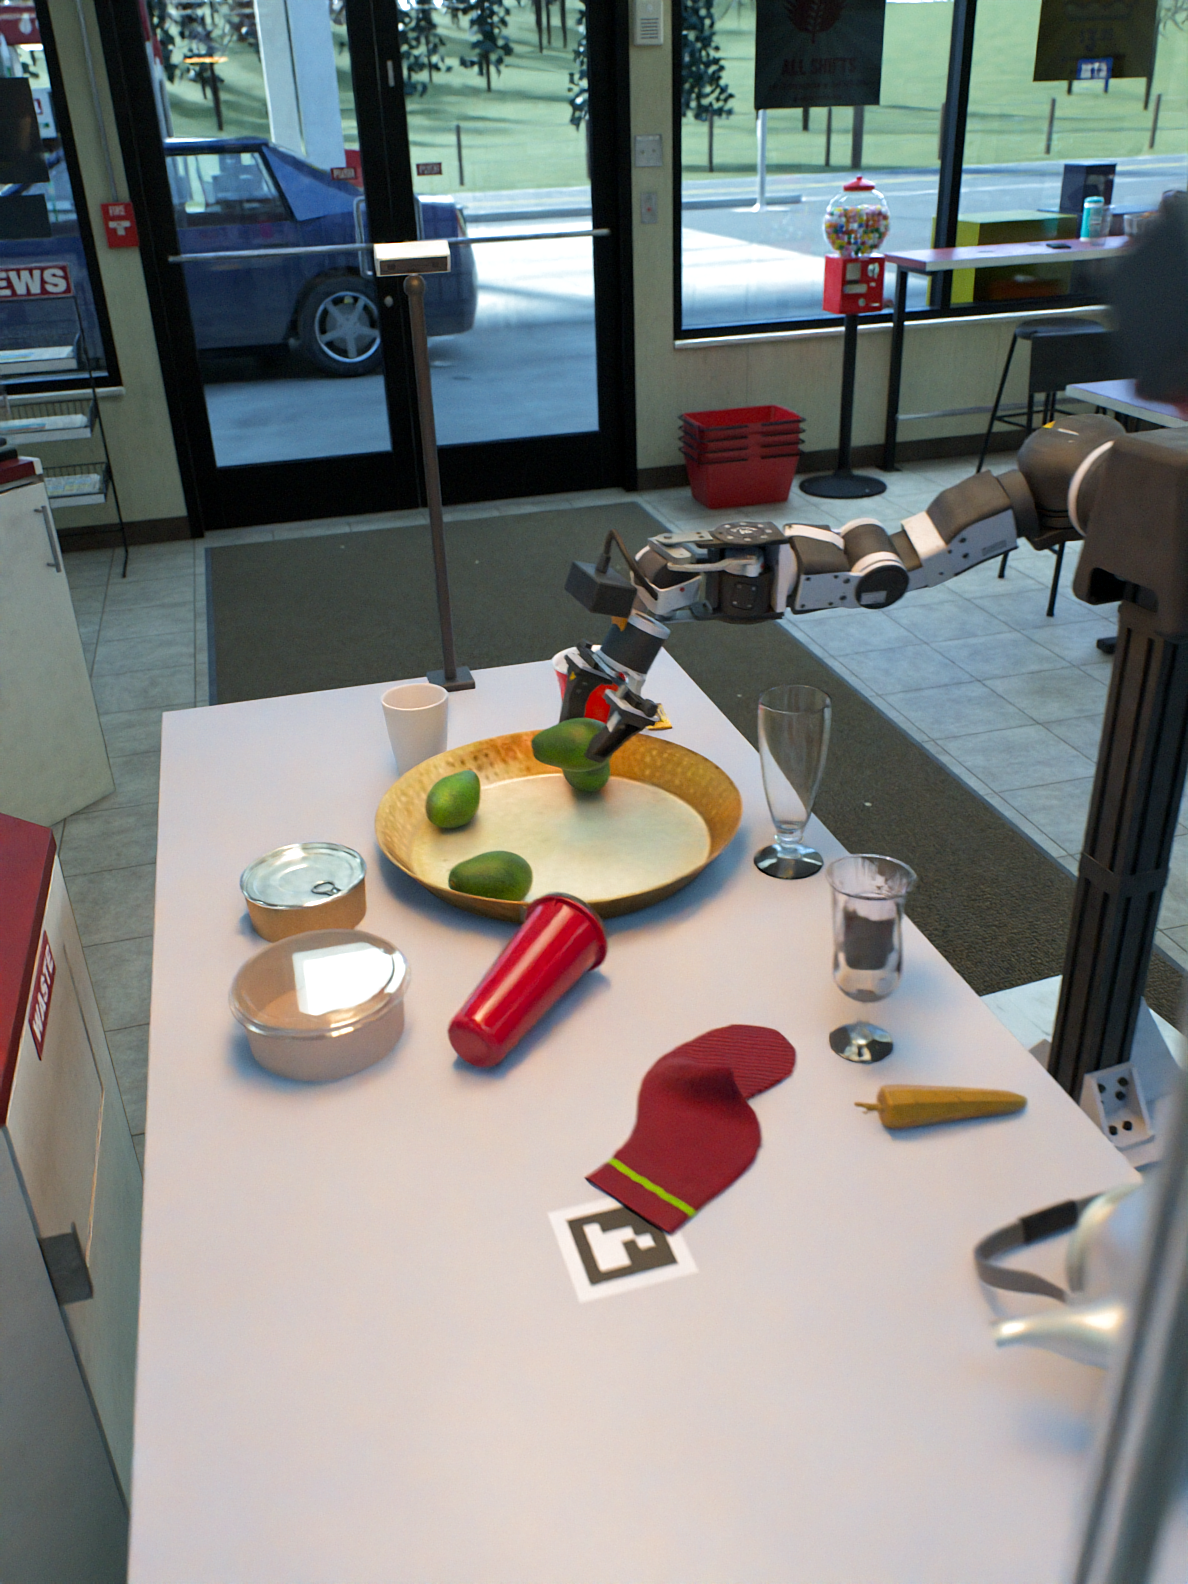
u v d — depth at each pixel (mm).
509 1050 1103
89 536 5309
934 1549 732
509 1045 1098
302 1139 1044
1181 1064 341
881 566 1315
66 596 3136
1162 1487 403
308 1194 991
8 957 1198
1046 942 2634
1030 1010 1685
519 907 1270
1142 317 236
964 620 4267
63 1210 1195
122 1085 2358
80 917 2863
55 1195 1164
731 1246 931
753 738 3521
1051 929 2674
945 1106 1021
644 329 5522
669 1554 735
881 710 3664
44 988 1246
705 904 1328
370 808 1537
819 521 5317
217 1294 910
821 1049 1119
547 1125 1048
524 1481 777
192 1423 820
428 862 1421
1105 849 1347
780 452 5454
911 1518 749
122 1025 2515
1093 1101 1447
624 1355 853
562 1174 1000
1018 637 4118
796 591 1344
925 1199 964
